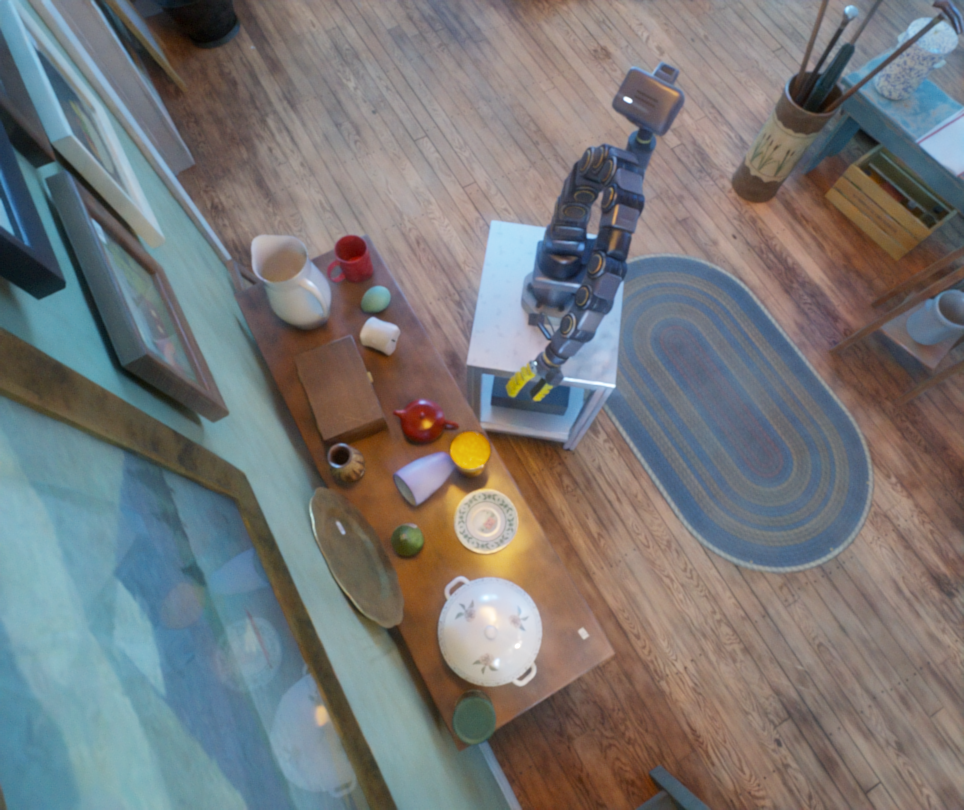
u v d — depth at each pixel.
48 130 0.678
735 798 1.840
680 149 2.646
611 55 2.816
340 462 1.313
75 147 0.693
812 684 1.952
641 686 1.936
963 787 1.868
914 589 2.059
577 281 1.407
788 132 2.195
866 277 2.459
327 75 2.728
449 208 2.509
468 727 1.082
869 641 1.999
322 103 2.674
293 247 1.300
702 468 2.172
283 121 2.636
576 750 1.871
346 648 0.832
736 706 1.924
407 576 1.279
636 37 2.859
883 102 2.180
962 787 1.867
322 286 1.350
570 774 1.849
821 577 2.063
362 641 0.957
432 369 1.433
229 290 1.634
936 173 2.138
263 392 1.300
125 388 0.539
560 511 2.113
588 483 2.148
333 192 2.520
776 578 2.058
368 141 2.612
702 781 1.853
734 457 2.189
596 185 1.081
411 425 1.324
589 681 1.937
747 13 2.933
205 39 2.721
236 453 0.806
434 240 2.456
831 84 2.112
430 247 2.445
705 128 2.689
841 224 2.541
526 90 2.731
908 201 2.532
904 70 2.079
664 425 2.221
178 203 1.534
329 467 1.255
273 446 1.090
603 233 0.944
